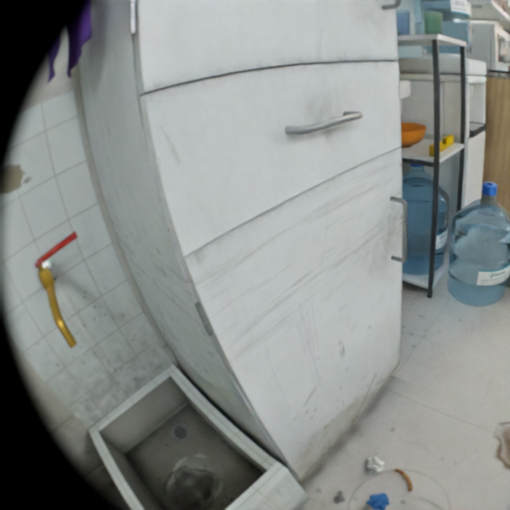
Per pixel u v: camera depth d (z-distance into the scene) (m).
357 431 0.849
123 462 0.543
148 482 0.545
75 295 0.511
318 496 0.662
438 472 0.707
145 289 0.587
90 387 0.547
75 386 0.507
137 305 0.665
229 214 0.356
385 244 0.693
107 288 0.586
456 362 1.052
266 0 0.297
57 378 0.461
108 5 0.219
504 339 1.115
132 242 0.478
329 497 0.660
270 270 0.434
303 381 0.562
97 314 0.567
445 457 0.746
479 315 1.243
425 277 1.395
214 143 0.314
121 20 0.208
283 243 0.443
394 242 0.727
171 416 0.758
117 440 0.591
